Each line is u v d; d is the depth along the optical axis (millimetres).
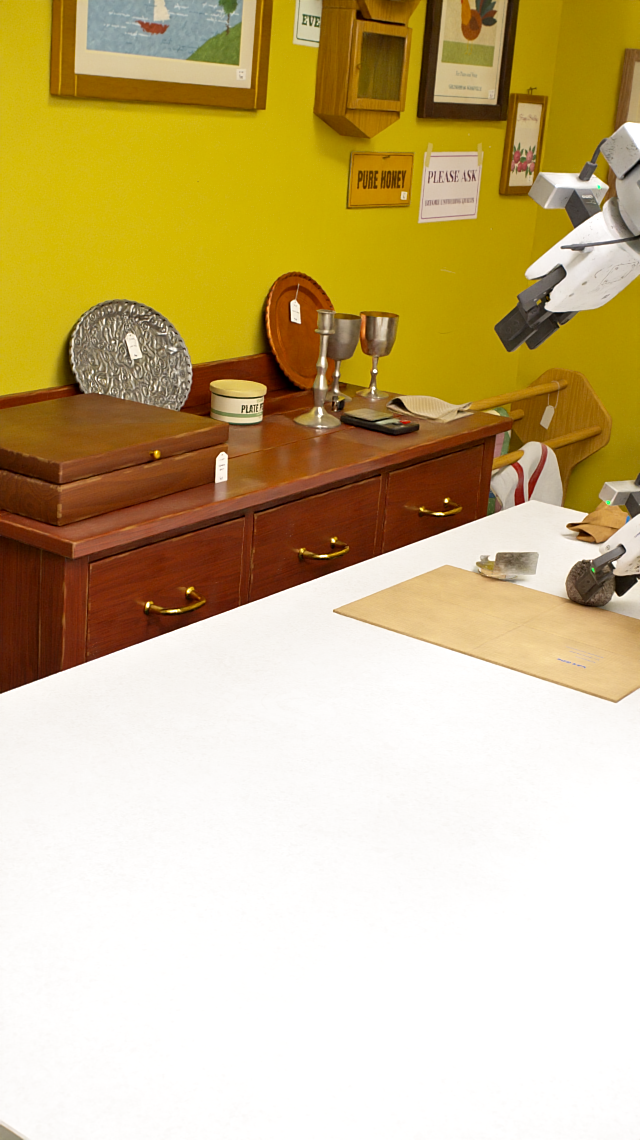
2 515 1960
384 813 1457
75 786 1460
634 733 1692
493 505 3615
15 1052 1062
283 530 2305
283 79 2729
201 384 2690
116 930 1223
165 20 2425
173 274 2608
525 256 3690
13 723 1587
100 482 1977
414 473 2603
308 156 2849
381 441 2542
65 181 2340
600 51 3501
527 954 1237
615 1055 1115
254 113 2684
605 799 1525
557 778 1563
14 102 2215
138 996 1138
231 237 2716
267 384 2858
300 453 2414
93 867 1316
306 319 2936
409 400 2776
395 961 1211
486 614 2028
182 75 2490
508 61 3344
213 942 1217
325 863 1355
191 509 2058
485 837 1426
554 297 1386
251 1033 1105
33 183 2285
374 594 2071
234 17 2563
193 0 2468
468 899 1314
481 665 1856
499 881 1348
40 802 1423
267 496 2200
